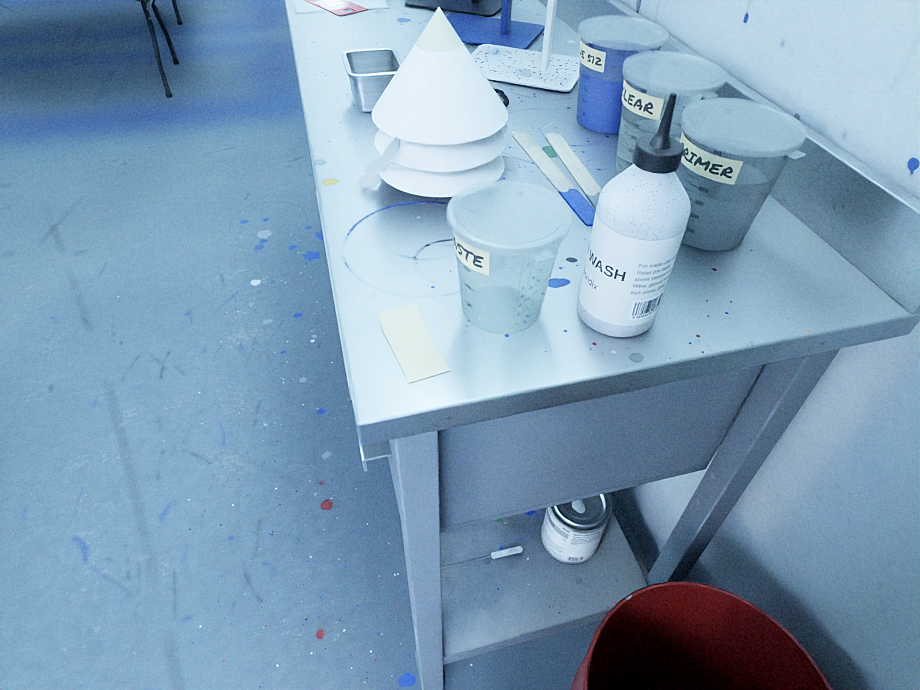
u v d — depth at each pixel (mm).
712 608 792
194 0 4168
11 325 1796
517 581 1064
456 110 588
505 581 1063
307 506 1382
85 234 2139
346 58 822
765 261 595
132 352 1725
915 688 646
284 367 1693
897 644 659
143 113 2859
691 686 950
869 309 545
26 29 3679
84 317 1827
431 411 454
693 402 684
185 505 1378
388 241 608
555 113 835
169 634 1177
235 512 1368
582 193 682
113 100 2959
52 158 2530
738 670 835
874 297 558
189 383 1644
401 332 510
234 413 1572
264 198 2333
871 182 557
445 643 987
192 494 1399
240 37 3644
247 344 1757
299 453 1486
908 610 638
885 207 547
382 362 487
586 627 1200
